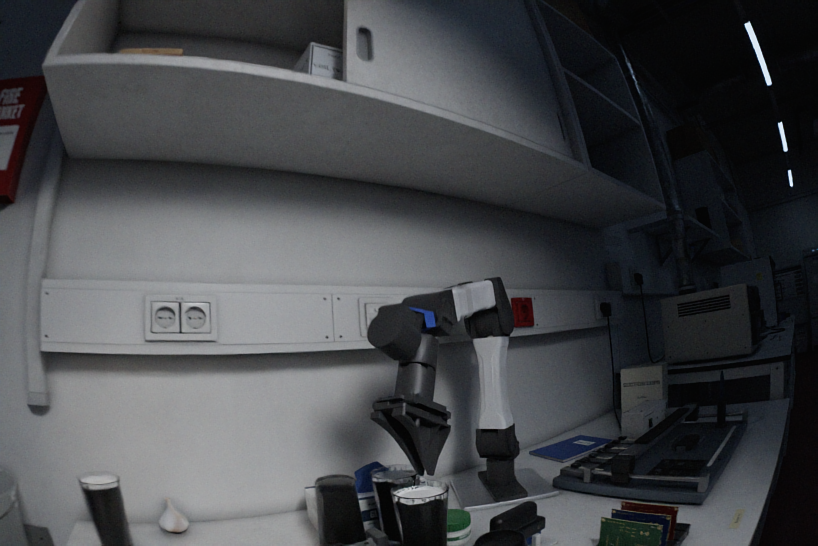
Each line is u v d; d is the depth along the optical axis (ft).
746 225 16.425
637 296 5.556
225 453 2.303
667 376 3.903
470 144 2.682
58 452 1.633
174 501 2.024
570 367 4.300
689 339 4.165
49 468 1.556
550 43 3.416
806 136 12.811
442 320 2.015
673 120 9.247
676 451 2.318
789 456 4.776
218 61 1.593
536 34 3.473
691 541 1.232
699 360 4.274
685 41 9.220
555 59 3.366
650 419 2.944
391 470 2.160
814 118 8.180
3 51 1.456
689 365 4.065
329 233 3.001
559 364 4.194
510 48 2.972
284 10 2.468
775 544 2.542
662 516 1.260
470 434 3.386
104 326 1.830
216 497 2.191
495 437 2.600
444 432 1.870
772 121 12.612
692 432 2.656
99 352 1.791
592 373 4.540
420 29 2.406
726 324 3.716
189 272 2.396
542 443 3.788
